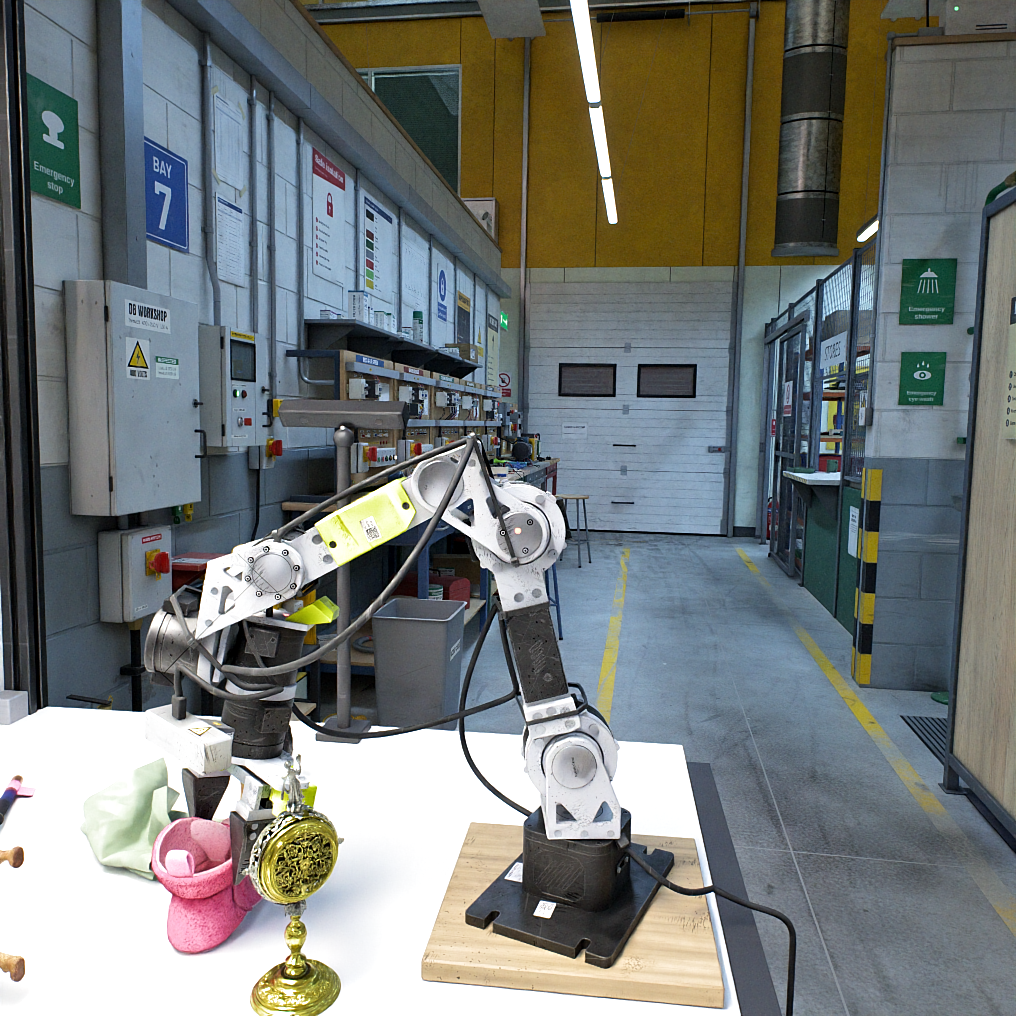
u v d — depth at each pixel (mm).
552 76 9554
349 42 9868
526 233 9724
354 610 4604
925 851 2546
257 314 3286
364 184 4530
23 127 1159
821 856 2504
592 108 5288
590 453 9807
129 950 682
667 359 9578
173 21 2699
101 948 684
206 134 2882
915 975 1967
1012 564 2528
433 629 3172
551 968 642
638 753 1109
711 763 3176
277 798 655
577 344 9717
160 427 2455
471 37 9651
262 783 664
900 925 2164
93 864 811
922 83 3858
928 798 2910
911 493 4024
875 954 2043
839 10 8961
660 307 9539
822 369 6364
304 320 3760
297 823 614
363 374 3795
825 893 2305
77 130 2261
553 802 700
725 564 7752
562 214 9674
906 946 2077
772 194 9310
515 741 1143
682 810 948
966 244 3891
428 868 815
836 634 5200
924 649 4079
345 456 1111
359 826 896
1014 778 2469
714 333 9475
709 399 9548
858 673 4144
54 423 2214
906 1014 1836
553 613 5626
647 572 7255
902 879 2385
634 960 653
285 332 3605
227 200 3068
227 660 695
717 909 757
